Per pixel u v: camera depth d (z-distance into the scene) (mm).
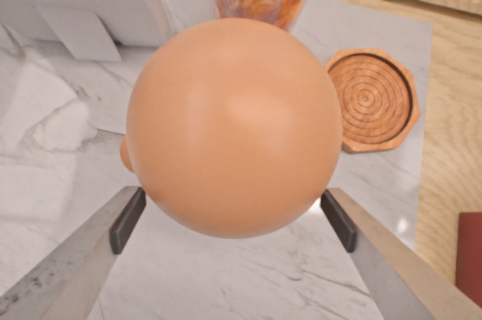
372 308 249
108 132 257
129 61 269
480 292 232
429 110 286
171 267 242
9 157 246
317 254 253
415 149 277
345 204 107
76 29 229
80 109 258
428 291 65
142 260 241
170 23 248
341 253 255
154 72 85
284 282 247
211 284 242
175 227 247
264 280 246
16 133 250
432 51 298
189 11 283
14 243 235
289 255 251
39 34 253
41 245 237
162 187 87
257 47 81
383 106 272
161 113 80
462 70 297
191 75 78
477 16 310
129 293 236
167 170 83
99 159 252
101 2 198
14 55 262
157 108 81
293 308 244
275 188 83
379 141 265
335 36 291
